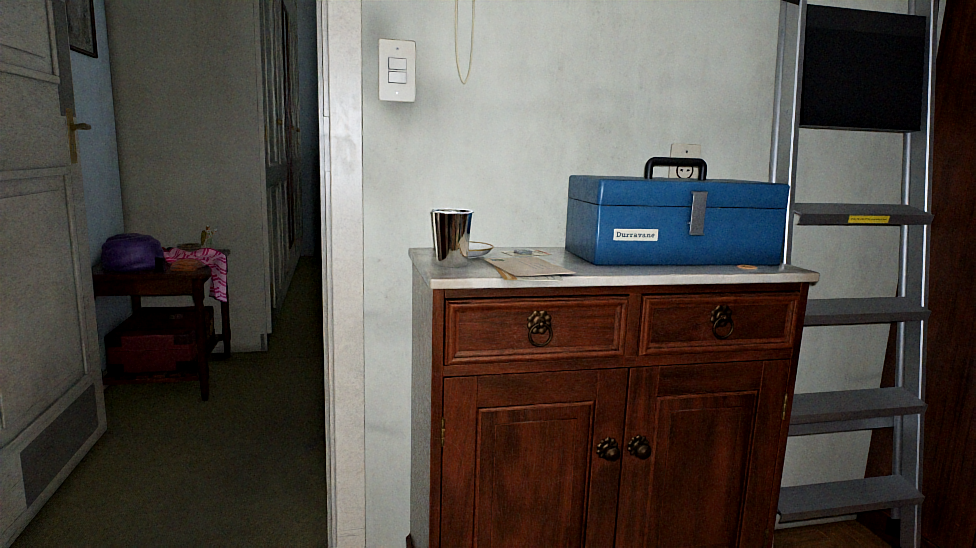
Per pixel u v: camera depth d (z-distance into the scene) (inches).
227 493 70.50
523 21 50.15
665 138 55.16
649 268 45.56
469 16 49.09
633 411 45.74
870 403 56.58
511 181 52.66
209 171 110.76
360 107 48.12
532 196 53.37
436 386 41.67
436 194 51.38
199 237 112.63
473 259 46.82
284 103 154.71
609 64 52.56
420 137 50.13
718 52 54.66
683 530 49.21
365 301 51.83
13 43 61.08
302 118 215.15
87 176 94.03
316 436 85.11
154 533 62.86
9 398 59.38
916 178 57.38
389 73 48.19
